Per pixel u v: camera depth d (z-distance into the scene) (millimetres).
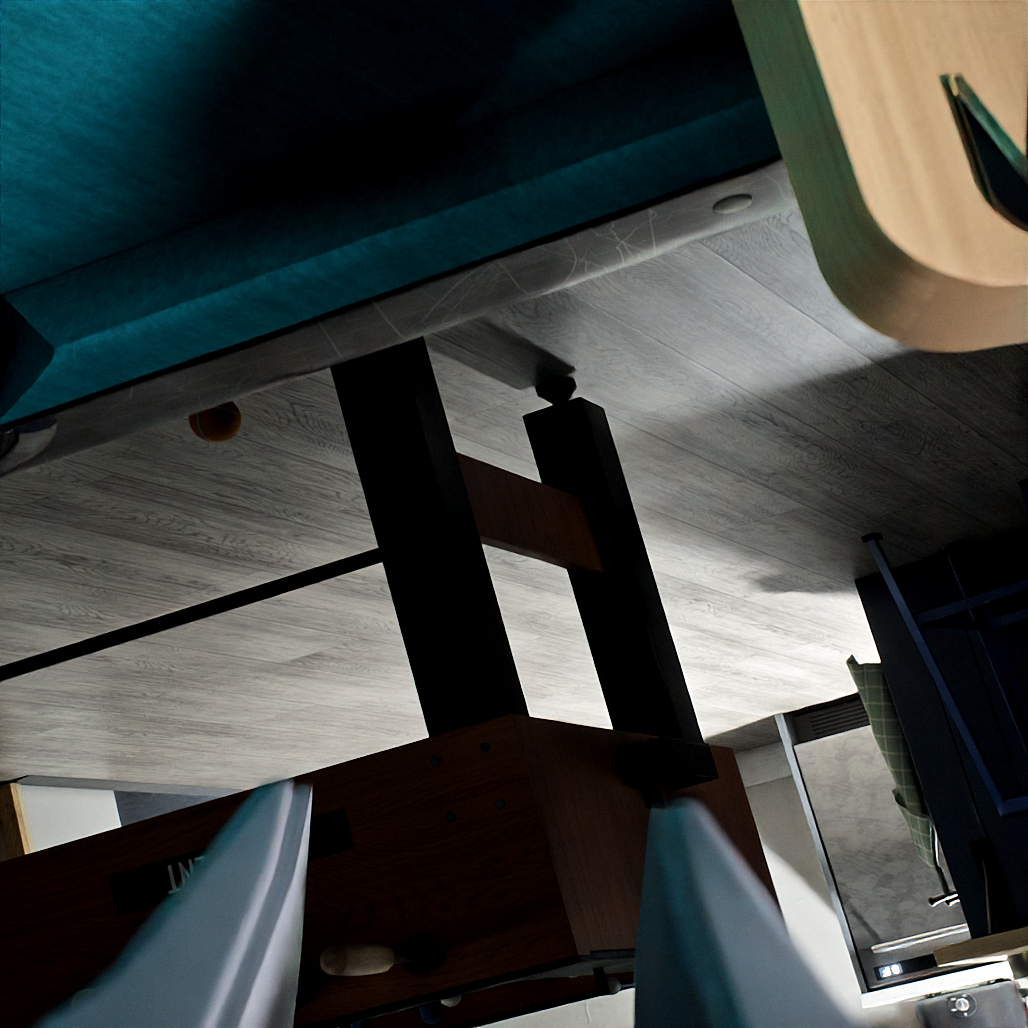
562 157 791
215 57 738
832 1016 120
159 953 121
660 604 3531
